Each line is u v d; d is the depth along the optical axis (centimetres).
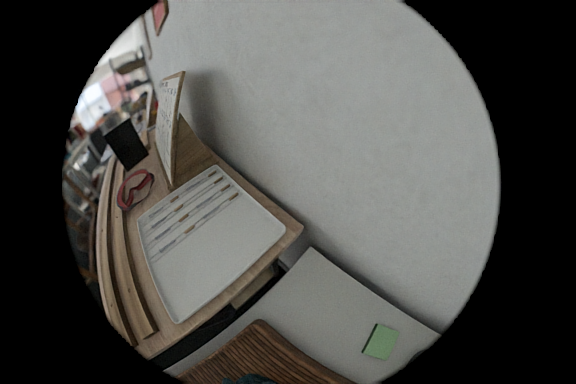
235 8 11.7
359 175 17.0
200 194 36.9
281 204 38.5
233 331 20.3
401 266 18.4
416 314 19.7
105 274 16.0
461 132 5.9
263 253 26.5
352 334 19.1
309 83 14.4
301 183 27.0
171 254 25.2
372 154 14.2
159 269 22.4
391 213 15.9
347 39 8.5
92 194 106.3
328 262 31.2
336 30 8.5
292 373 13.7
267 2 9.3
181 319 15.7
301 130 19.8
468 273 7.7
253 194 37.6
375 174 15.2
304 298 25.8
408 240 15.4
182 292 20.2
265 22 11.7
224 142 43.3
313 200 27.3
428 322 16.8
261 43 14.3
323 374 10.8
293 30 10.8
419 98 7.6
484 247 5.7
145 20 38.8
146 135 60.4
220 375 12.2
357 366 13.4
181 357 43.3
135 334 10.9
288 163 26.4
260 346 18.0
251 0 9.8
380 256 21.4
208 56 23.1
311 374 13.3
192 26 19.2
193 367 10.0
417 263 15.4
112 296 13.4
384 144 12.5
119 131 35.0
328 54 10.8
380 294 27.8
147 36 50.0
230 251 27.1
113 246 23.1
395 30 5.3
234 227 30.9
